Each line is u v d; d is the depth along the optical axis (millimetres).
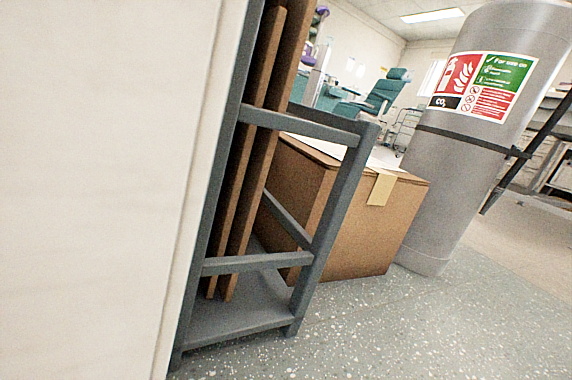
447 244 581
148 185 105
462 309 513
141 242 113
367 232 462
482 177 530
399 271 585
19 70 75
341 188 270
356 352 343
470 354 401
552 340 502
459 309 510
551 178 3661
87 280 109
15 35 71
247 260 251
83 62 80
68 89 81
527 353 443
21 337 105
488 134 504
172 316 146
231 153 277
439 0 4121
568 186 3326
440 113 556
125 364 136
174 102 97
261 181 262
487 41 493
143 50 86
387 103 3712
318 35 3773
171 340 153
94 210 99
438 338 414
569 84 3601
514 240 1160
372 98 3973
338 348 341
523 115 494
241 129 259
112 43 82
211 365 274
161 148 101
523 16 457
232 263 241
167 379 250
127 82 88
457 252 807
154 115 95
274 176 495
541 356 447
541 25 448
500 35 478
